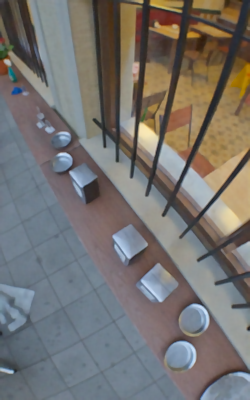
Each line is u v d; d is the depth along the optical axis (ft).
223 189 1.446
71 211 2.910
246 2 0.532
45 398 3.621
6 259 5.513
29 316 4.717
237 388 1.563
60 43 2.309
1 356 4.155
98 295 4.947
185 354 1.894
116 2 1.213
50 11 1.964
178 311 2.165
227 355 1.814
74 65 2.304
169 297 2.259
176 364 1.846
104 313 4.713
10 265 5.422
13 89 4.811
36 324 4.613
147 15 1.103
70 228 5.907
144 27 1.191
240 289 1.801
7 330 4.519
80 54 2.173
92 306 4.814
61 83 3.183
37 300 4.927
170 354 1.915
